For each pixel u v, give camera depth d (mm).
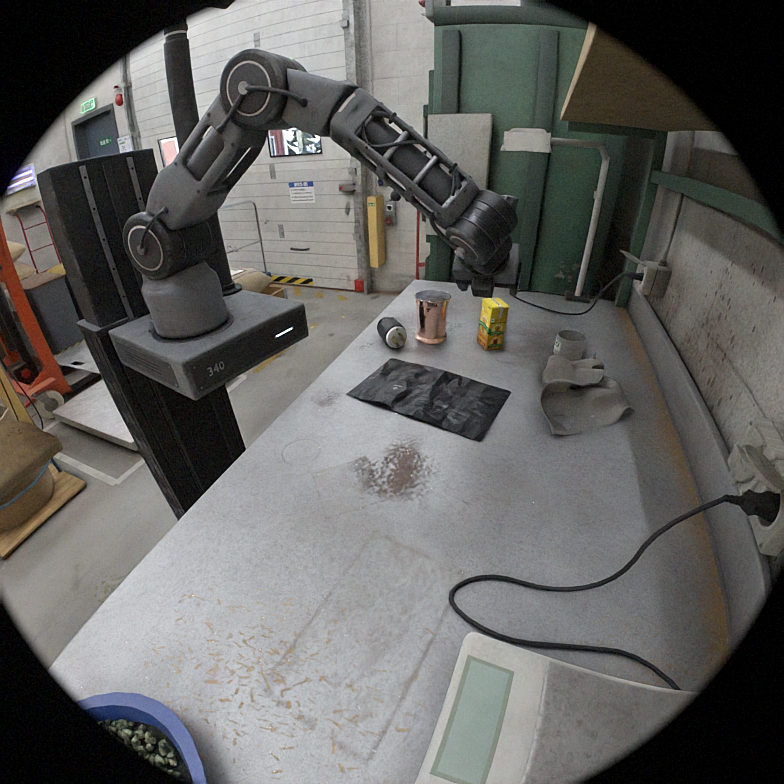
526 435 604
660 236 893
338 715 301
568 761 218
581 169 1032
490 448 581
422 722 295
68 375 2575
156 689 312
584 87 380
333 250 3625
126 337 690
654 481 509
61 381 2189
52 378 2096
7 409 1362
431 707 305
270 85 405
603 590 385
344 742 283
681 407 598
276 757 272
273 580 412
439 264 1330
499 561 424
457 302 1100
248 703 308
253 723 294
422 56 2510
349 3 2333
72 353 2665
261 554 440
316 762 270
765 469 270
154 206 546
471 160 1071
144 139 3620
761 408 407
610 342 869
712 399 541
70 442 1937
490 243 454
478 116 997
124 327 733
